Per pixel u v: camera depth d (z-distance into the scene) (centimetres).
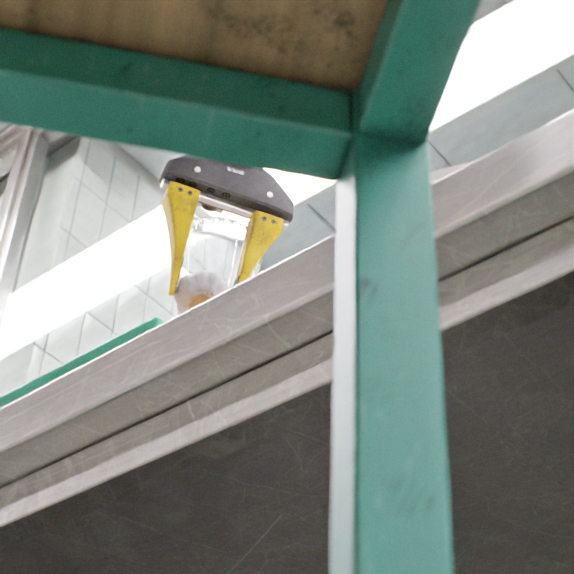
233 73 59.4
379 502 44.6
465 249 77.4
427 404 48.1
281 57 59.4
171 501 101.2
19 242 323.6
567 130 73.9
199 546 106.5
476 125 358.0
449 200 77.6
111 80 57.2
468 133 360.5
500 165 76.3
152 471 90.2
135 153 371.7
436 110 56.9
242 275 112.1
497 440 92.8
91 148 358.6
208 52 59.3
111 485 92.0
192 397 90.2
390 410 47.6
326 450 94.6
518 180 74.4
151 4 57.3
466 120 356.8
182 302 109.5
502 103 351.4
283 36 58.4
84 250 336.3
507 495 98.5
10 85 56.7
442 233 76.6
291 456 95.4
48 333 310.5
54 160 360.3
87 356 97.5
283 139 58.6
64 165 353.5
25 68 56.6
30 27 58.5
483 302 75.7
